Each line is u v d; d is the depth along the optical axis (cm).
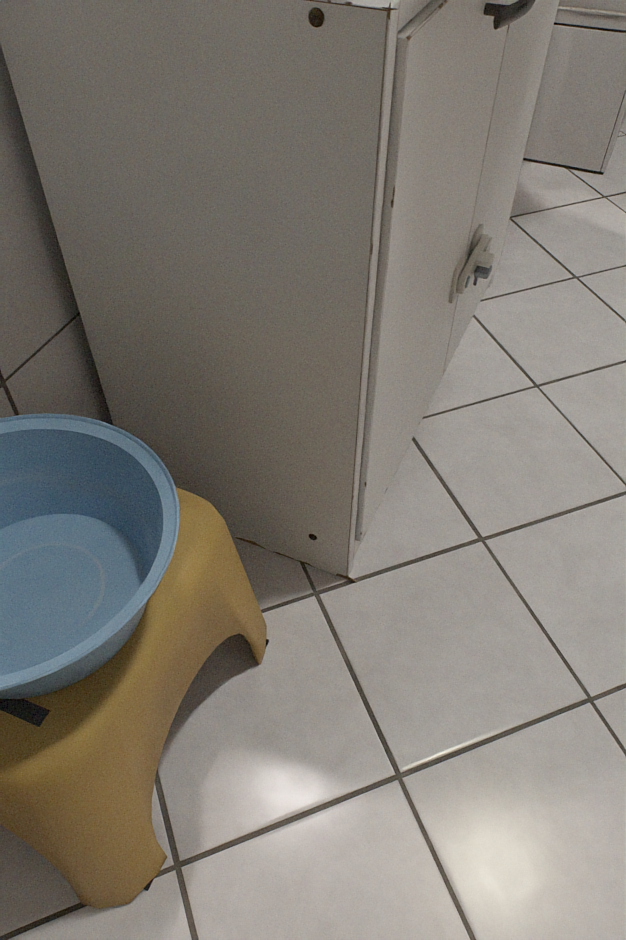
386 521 84.8
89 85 48.6
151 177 51.8
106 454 53.3
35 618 51.3
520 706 69.8
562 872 60.3
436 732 68.2
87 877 54.2
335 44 40.1
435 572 80.0
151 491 50.6
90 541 55.7
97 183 54.3
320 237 49.4
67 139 52.6
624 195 135.9
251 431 67.8
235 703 70.1
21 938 57.4
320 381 59.2
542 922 57.9
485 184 78.2
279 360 59.5
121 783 50.7
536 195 136.1
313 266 51.3
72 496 56.4
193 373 65.3
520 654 73.4
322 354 57.0
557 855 61.1
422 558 81.4
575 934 57.4
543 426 95.2
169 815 63.4
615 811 63.4
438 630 75.3
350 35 39.5
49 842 50.2
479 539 83.2
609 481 88.8
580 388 100.1
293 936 57.3
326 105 42.8
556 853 61.2
